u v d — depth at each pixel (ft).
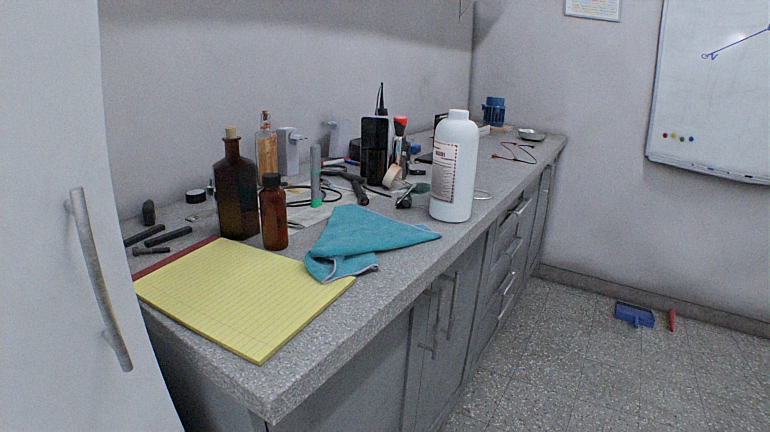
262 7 3.070
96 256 0.830
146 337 1.143
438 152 2.500
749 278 5.542
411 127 5.892
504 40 6.911
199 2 2.538
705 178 5.590
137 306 1.099
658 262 6.486
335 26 3.936
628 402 4.561
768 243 5.256
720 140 5.226
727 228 5.566
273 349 1.363
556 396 4.844
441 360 3.297
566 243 7.468
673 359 5.280
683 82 5.307
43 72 0.713
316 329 1.528
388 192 3.192
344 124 4.093
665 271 6.441
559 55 6.453
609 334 6.077
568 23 6.152
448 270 2.768
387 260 2.099
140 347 1.125
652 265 6.570
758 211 5.219
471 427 4.436
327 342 1.456
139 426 1.140
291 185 3.302
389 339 2.235
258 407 1.210
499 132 6.606
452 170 2.476
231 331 1.436
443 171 2.505
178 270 1.840
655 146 5.922
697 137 5.436
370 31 4.470
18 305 0.763
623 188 6.538
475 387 5.104
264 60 3.278
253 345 1.371
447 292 2.955
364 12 4.278
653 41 5.423
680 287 6.327
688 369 5.017
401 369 2.521
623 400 4.611
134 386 1.114
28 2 0.662
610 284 7.137
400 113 5.522
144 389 1.152
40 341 0.819
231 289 1.716
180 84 2.641
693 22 4.934
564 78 6.547
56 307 0.851
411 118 5.829
